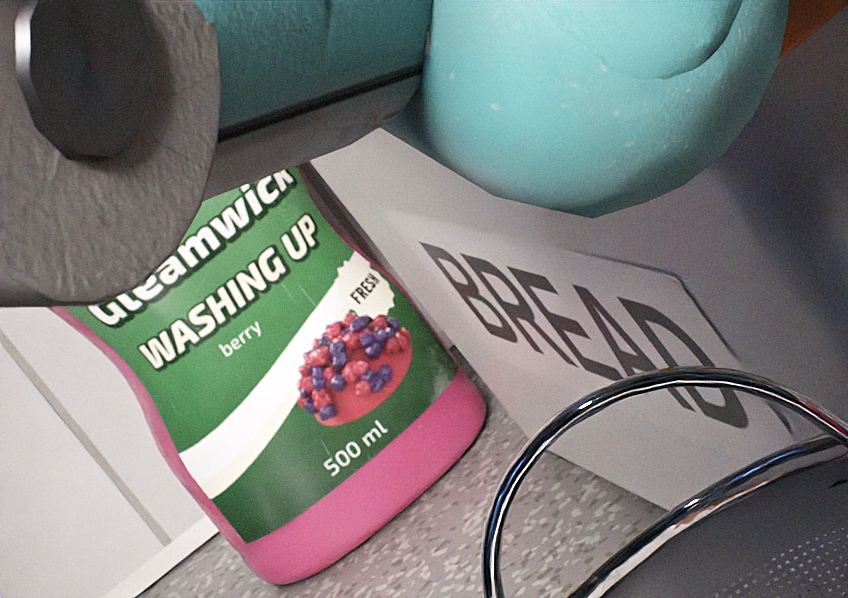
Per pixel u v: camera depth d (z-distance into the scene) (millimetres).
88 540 601
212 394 513
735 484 259
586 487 476
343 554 528
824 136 249
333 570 528
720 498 259
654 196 125
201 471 519
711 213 268
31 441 593
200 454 517
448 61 117
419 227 428
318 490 521
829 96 248
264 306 515
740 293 282
